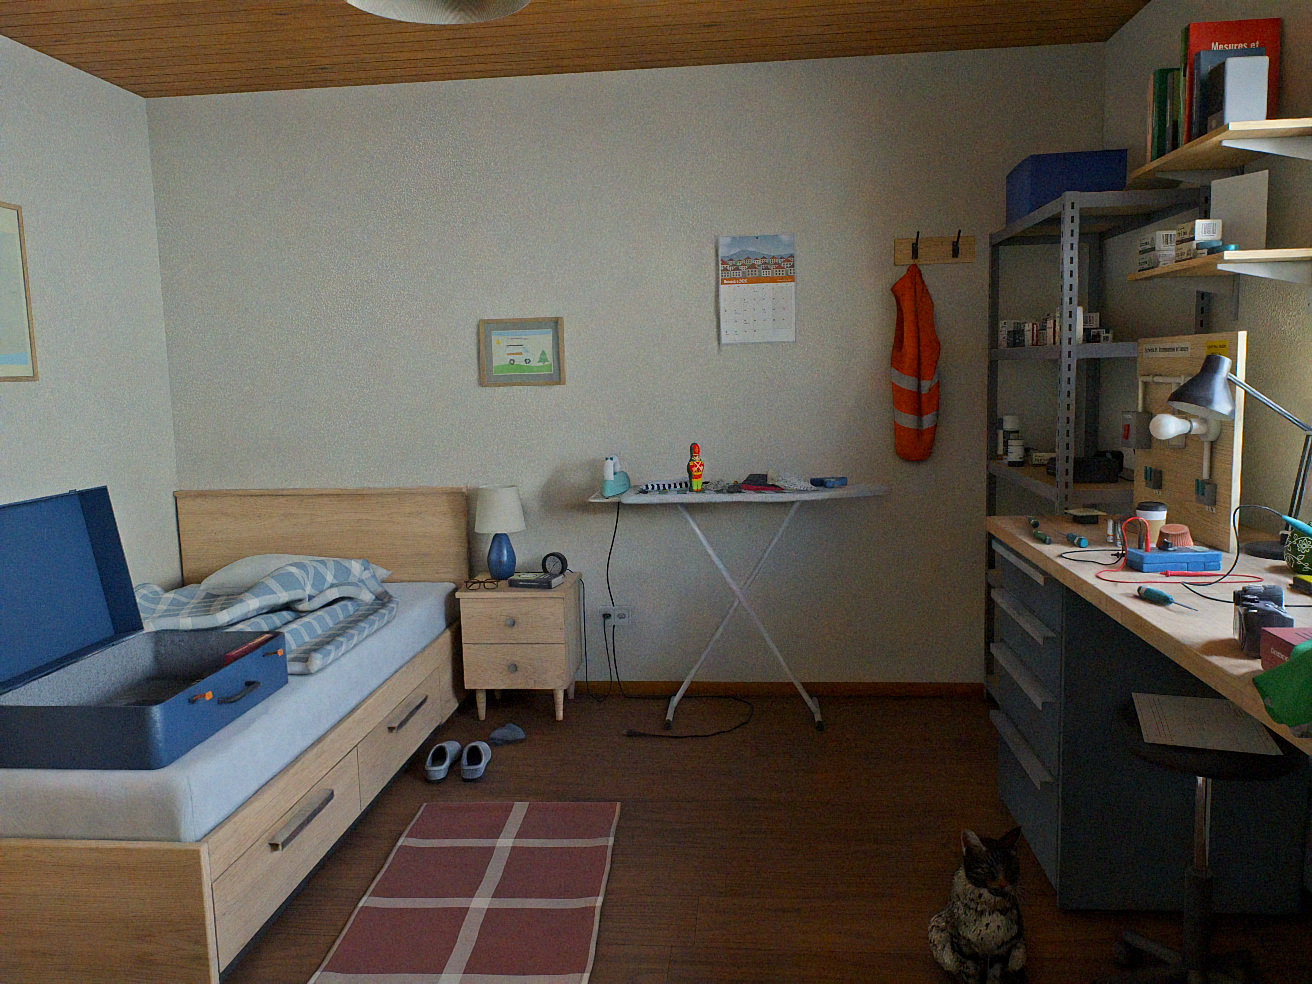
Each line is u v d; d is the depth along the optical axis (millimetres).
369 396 4069
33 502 2590
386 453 4091
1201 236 2437
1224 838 2323
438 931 2385
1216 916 2367
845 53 3681
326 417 4098
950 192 3748
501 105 3875
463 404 4034
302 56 3542
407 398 4054
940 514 3897
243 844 2259
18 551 2507
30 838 2163
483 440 4044
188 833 2130
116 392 3801
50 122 3465
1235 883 2333
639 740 3591
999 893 1991
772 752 3445
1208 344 2344
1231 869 2330
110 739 2158
